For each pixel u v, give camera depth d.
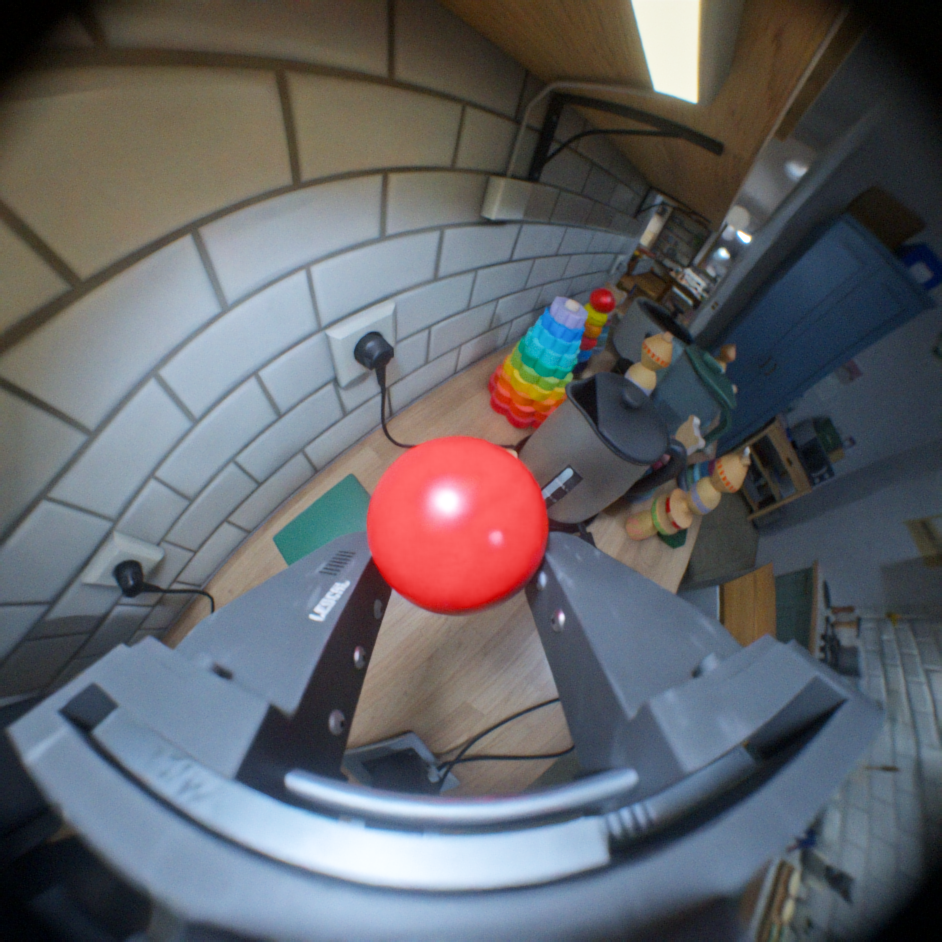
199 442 0.178
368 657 0.063
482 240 0.263
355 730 0.256
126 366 0.071
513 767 0.256
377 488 0.072
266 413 0.238
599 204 0.304
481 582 0.059
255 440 0.250
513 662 0.338
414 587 0.061
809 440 0.890
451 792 0.223
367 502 0.322
